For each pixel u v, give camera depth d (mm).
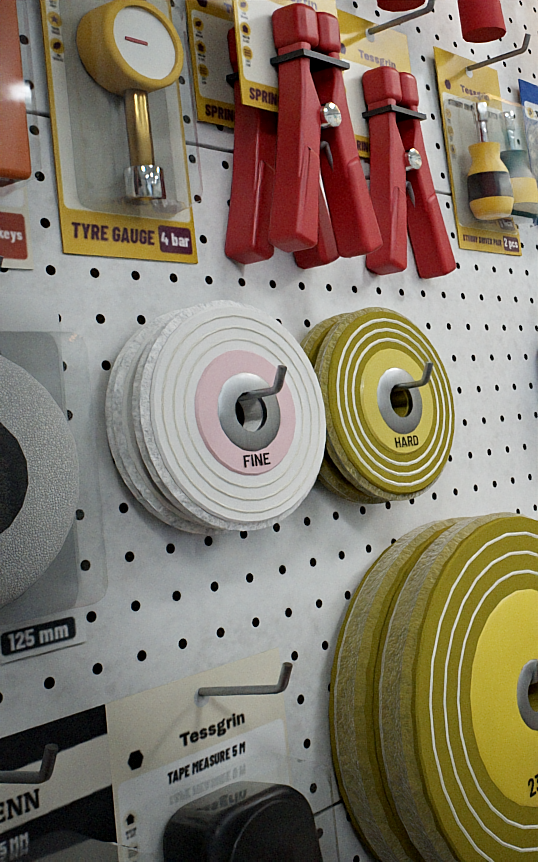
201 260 630
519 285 923
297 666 625
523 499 858
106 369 560
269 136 663
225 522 556
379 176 766
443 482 776
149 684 541
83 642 516
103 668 522
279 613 622
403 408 699
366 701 617
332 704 628
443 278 831
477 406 832
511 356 888
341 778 620
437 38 899
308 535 654
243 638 596
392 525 720
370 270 756
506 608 686
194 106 652
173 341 550
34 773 423
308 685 628
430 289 814
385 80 774
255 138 655
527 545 724
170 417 538
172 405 540
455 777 613
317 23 661
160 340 547
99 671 520
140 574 551
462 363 828
